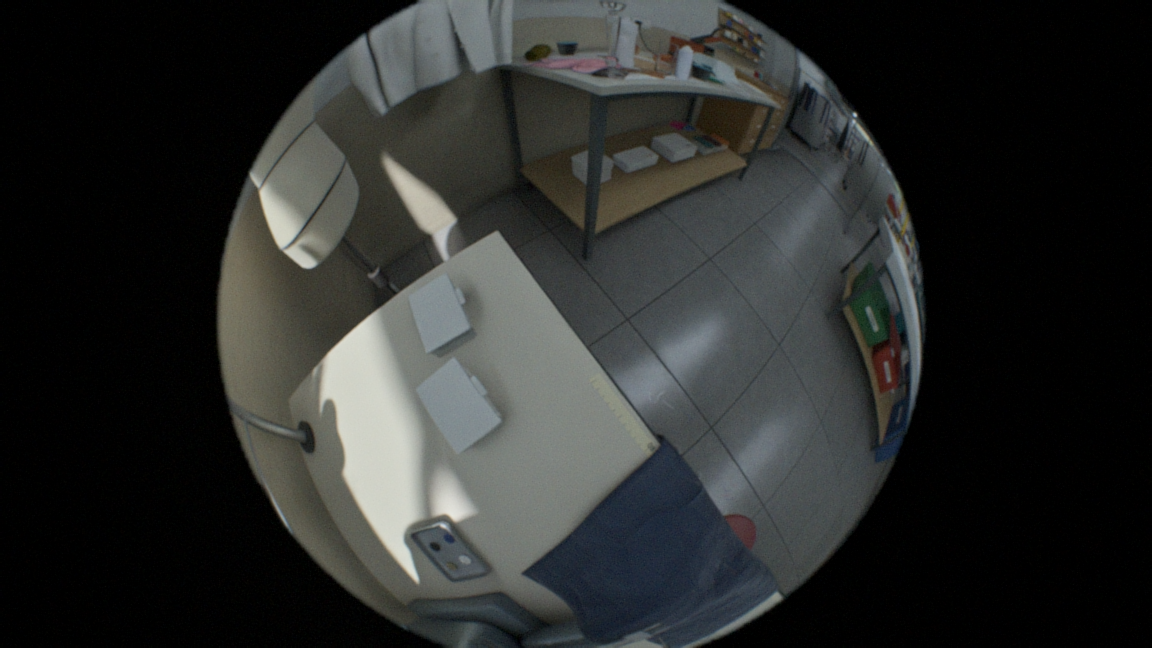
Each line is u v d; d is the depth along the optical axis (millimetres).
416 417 274
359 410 270
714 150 1408
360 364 296
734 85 722
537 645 79
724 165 1378
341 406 269
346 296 849
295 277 479
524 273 348
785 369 1039
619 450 265
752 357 1070
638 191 1211
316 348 507
